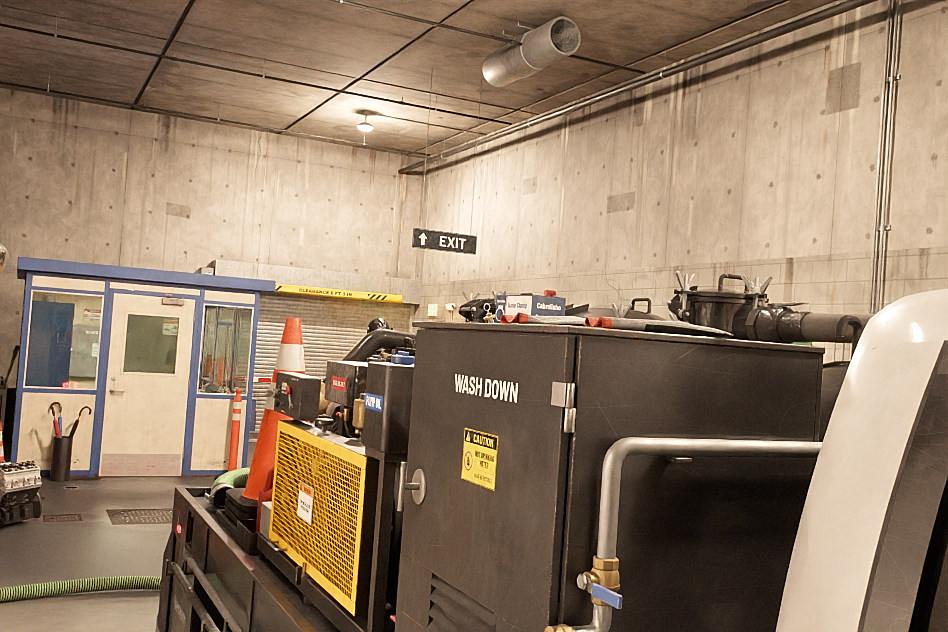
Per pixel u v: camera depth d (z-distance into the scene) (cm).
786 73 927.6
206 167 1595.6
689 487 144.3
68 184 1501.3
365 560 217.5
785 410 152.8
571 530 134.8
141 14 1057.8
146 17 1066.9
